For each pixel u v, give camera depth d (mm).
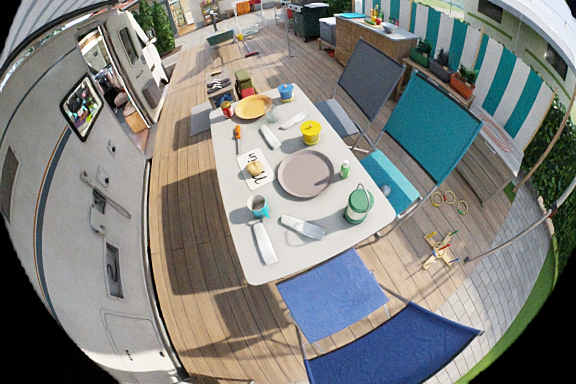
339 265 828
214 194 1687
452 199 1314
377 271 1075
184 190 1731
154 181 1825
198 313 889
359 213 661
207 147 2116
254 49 4011
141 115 2342
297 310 673
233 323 862
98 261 609
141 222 1466
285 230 762
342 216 777
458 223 1140
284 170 969
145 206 1679
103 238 805
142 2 3696
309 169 957
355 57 1512
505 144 958
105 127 1338
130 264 960
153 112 2588
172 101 2978
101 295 411
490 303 414
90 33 1195
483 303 472
